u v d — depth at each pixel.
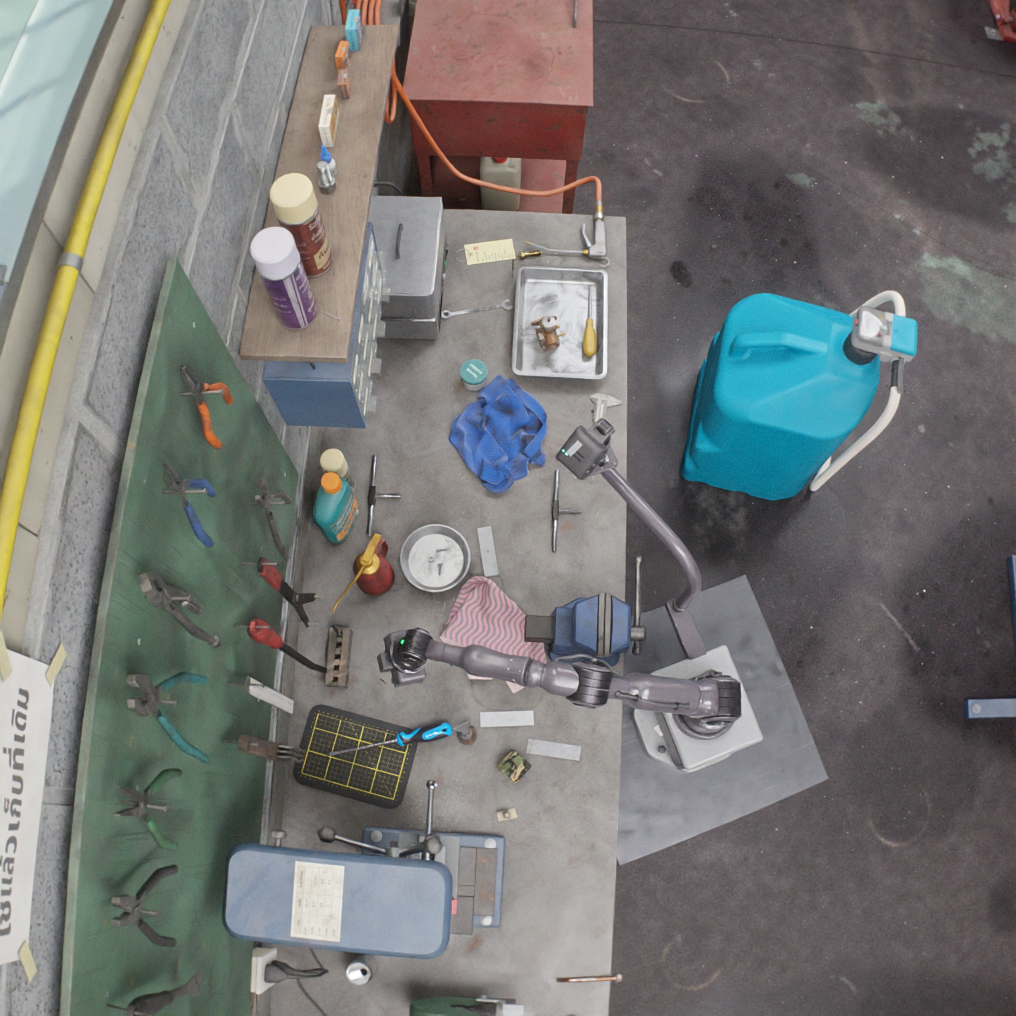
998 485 2.983
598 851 1.821
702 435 2.737
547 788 1.865
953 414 3.072
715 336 2.866
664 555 2.915
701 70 3.588
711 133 3.472
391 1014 1.710
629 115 3.500
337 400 1.681
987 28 3.732
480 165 2.894
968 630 2.819
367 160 1.582
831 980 2.469
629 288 3.232
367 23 2.003
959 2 3.795
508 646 1.949
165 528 1.101
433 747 1.895
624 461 2.098
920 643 2.809
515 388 2.151
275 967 1.552
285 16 1.534
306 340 1.463
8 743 0.771
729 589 2.058
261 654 1.569
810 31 3.686
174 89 1.078
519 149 2.618
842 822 2.631
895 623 2.832
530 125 2.514
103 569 0.998
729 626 2.030
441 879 1.228
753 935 2.525
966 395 3.096
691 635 1.849
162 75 1.064
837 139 3.473
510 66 2.451
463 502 2.069
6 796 0.761
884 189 3.392
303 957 1.748
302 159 1.586
